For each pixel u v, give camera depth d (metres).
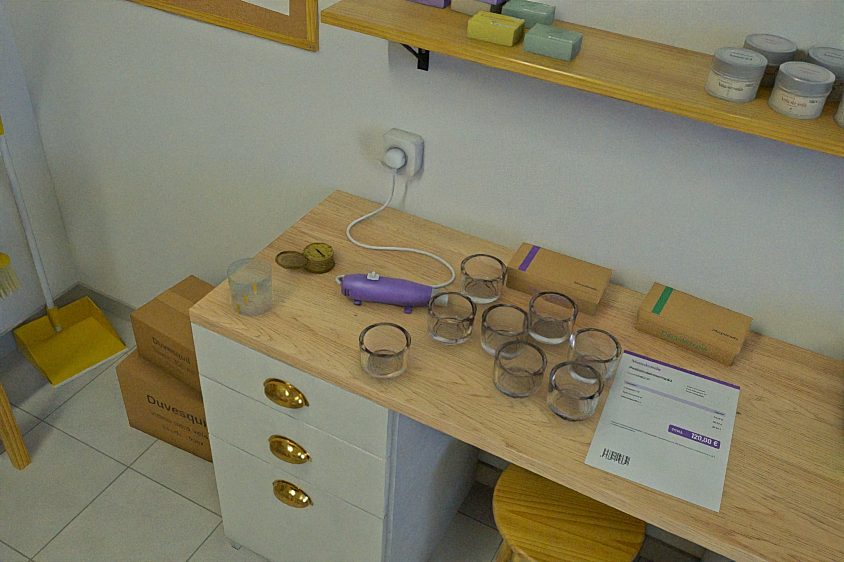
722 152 1.404
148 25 1.902
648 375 1.428
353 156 1.815
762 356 1.486
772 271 1.478
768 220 1.430
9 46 2.162
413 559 1.861
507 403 1.355
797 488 1.246
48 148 2.362
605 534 1.570
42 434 2.256
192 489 2.137
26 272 2.474
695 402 1.381
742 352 1.492
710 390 1.406
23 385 2.398
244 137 1.949
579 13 1.394
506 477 1.667
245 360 1.500
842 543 1.170
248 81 1.845
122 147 2.194
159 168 2.166
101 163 2.278
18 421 2.288
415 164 1.699
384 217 1.785
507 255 1.696
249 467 1.709
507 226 1.713
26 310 2.525
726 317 1.485
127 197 2.305
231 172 2.038
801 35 1.246
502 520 1.583
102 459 2.199
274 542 1.840
